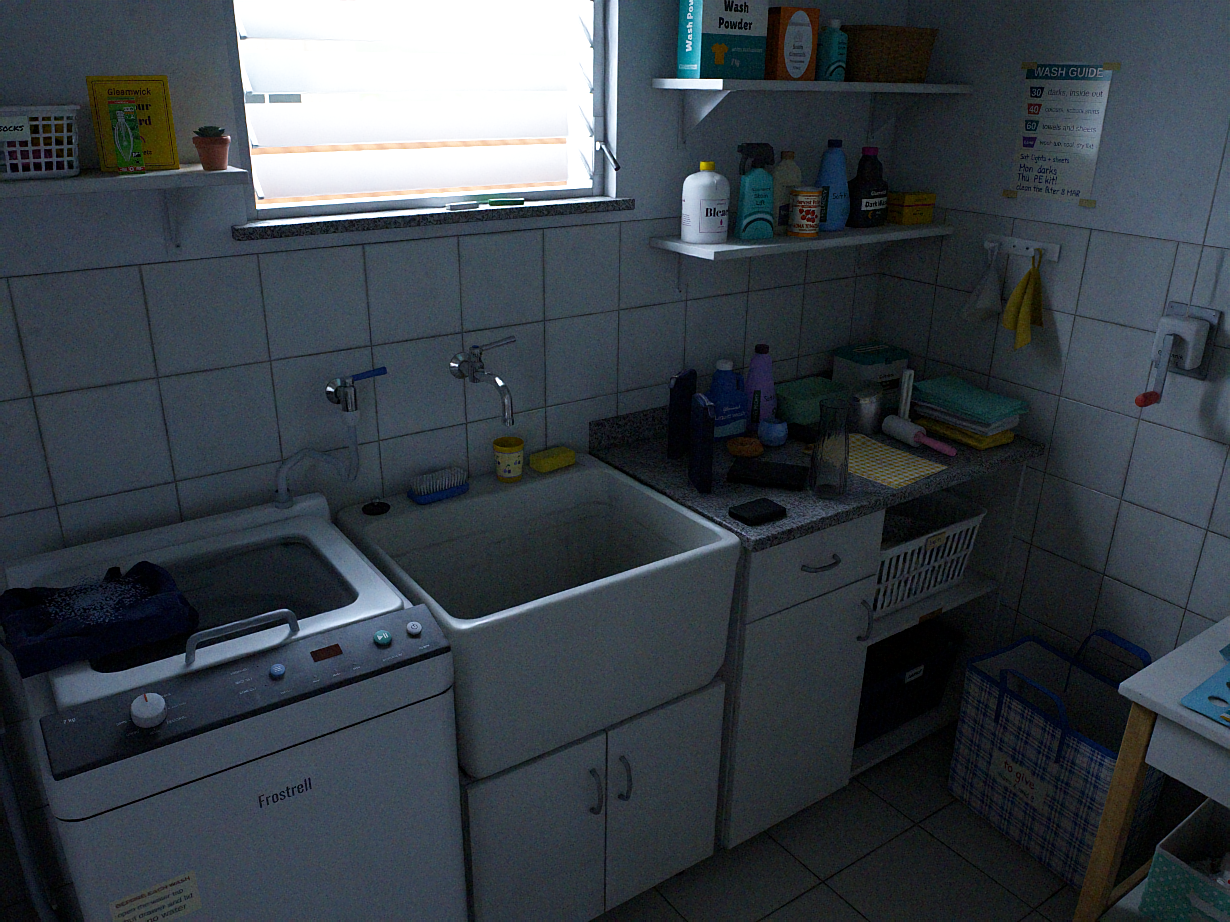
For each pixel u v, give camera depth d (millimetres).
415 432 2028
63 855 1876
